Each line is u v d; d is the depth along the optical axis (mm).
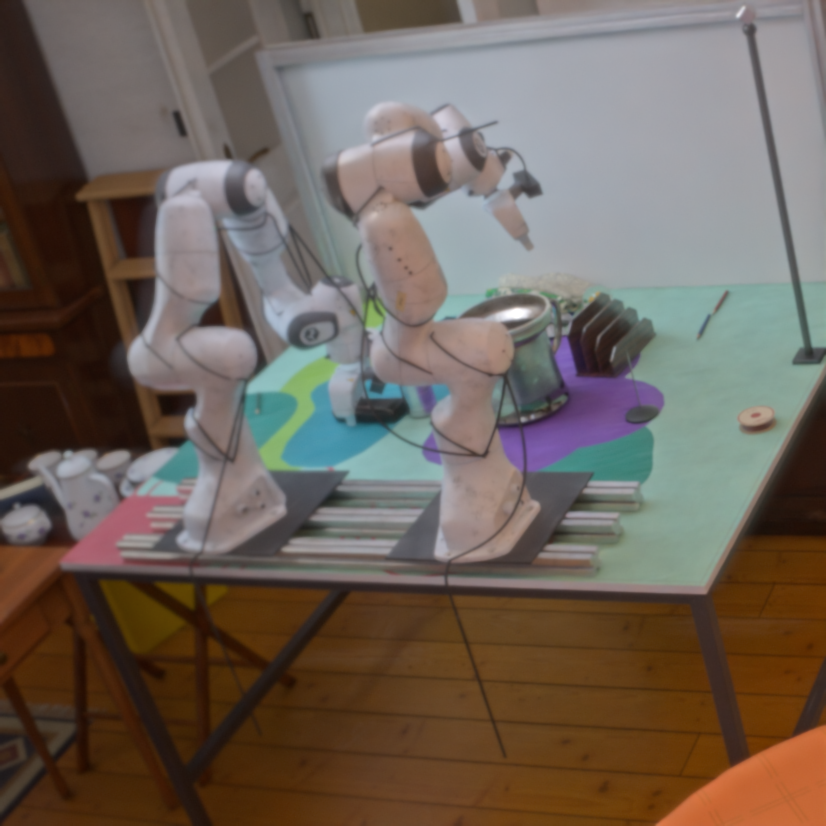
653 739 3689
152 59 4536
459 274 3984
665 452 3150
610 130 3660
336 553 2954
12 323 4690
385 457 3329
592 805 3526
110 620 3263
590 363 3486
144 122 4659
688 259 3783
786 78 3477
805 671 3814
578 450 3216
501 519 2860
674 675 3884
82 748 3914
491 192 3207
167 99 4595
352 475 3285
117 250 4831
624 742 3696
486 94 3697
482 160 3021
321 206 3971
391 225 2585
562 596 2850
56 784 3812
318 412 3569
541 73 3630
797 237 3674
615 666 3954
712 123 3582
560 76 3622
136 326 4916
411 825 3562
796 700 3726
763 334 3530
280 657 3833
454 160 2990
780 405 3238
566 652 4038
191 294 2914
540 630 4139
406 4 6357
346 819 3614
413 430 3414
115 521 3286
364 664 4133
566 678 3944
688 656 3941
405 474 3250
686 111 3583
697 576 2760
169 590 4377
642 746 3674
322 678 4110
